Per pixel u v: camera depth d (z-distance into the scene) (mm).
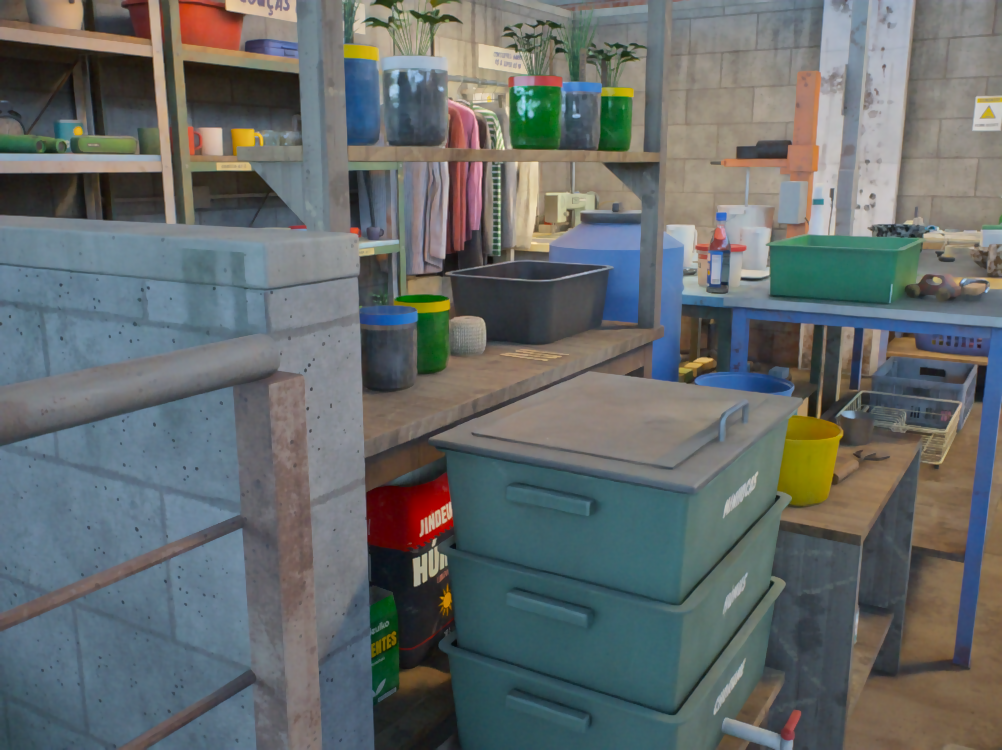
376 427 1374
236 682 940
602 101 2011
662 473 1115
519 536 1237
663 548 1126
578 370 1864
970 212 4931
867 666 1945
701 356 5421
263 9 3178
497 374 1718
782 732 1330
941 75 4881
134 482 1143
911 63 4942
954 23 4807
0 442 665
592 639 1205
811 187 3508
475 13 4979
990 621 2472
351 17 1298
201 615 1124
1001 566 2808
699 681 1257
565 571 1212
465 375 1710
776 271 2343
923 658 2288
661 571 1136
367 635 1185
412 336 1585
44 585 1293
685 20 5514
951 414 3188
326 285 1044
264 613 933
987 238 3108
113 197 3228
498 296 2006
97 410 723
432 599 1758
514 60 5354
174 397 790
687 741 1219
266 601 928
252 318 983
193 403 1058
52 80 3018
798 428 1789
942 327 2131
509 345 1990
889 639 2209
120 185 3273
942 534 2324
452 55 4847
